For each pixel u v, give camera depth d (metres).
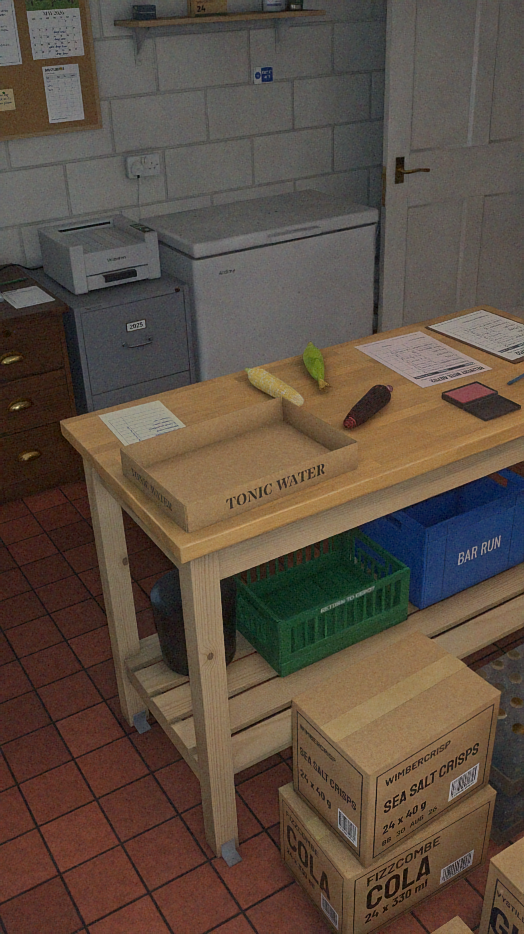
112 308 3.282
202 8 3.464
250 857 2.013
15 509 3.358
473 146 3.863
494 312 2.498
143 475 1.668
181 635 2.122
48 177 3.586
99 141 3.637
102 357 3.343
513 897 1.605
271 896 1.927
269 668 2.217
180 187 3.913
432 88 3.664
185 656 2.159
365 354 2.260
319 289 3.788
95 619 2.776
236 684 2.171
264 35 3.828
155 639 2.326
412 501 1.887
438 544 2.300
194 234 3.511
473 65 3.698
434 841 1.804
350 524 1.812
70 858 2.024
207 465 1.779
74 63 3.439
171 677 2.199
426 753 1.662
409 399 2.022
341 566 2.554
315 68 4.025
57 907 1.916
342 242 3.751
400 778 1.642
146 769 2.247
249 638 2.291
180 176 3.892
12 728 2.382
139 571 2.989
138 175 3.732
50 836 2.078
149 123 3.718
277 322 3.741
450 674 1.788
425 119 3.714
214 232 3.527
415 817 1.738
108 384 3.404
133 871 1.990
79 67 3.456
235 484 1.711
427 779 1.703
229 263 3.499
